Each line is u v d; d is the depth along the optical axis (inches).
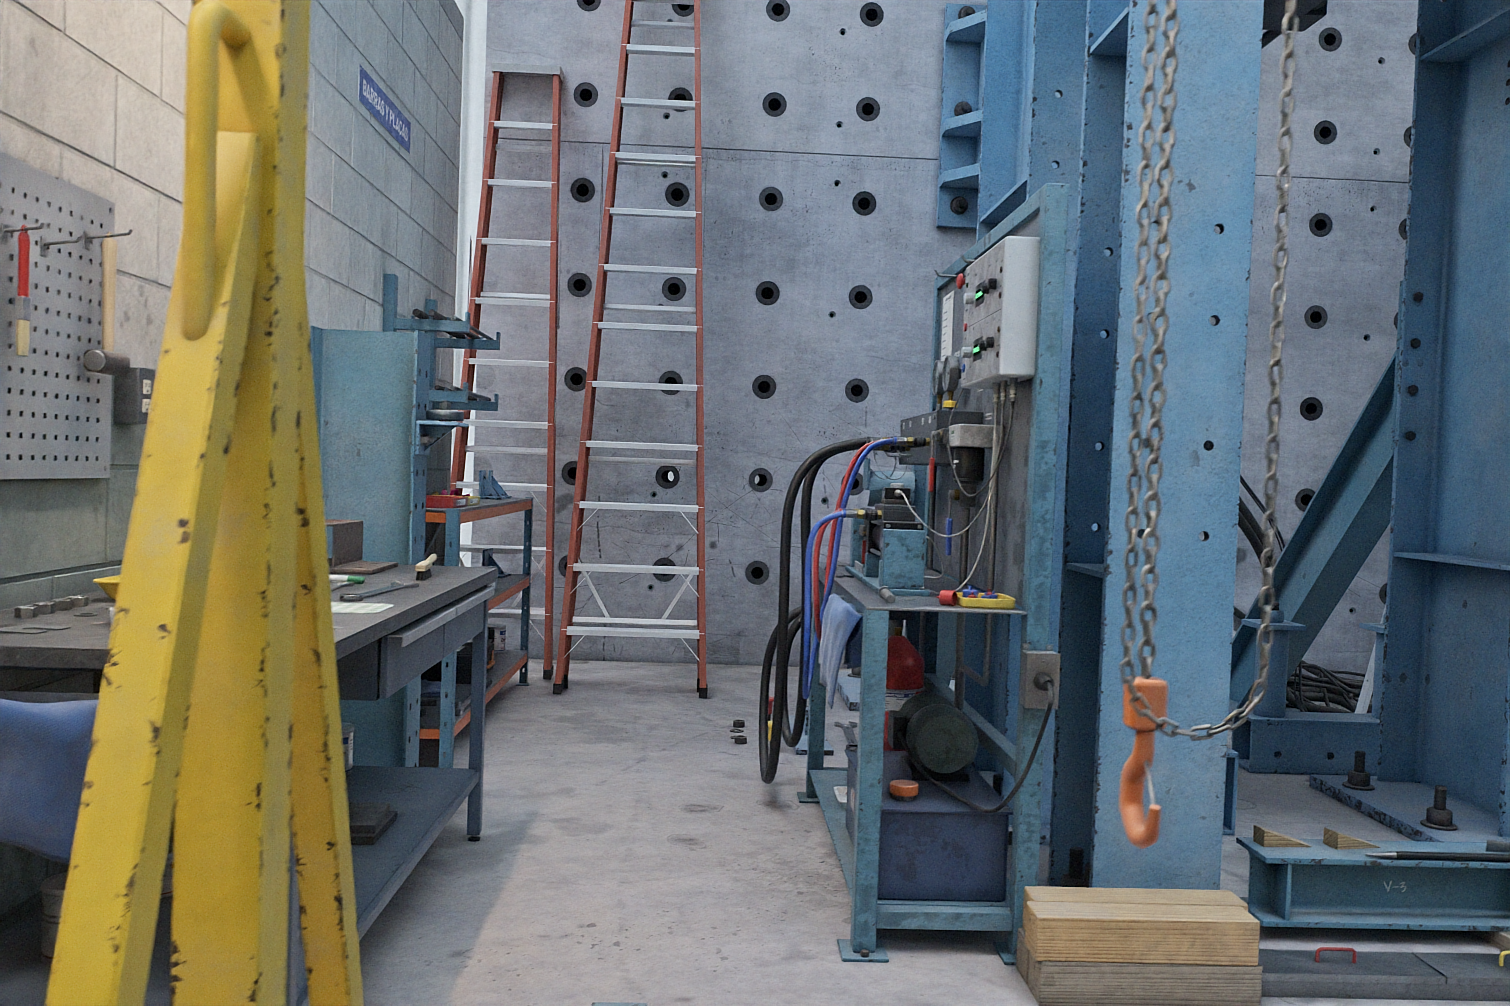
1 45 81.38
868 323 257.59
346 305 159.33
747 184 255.49
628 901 115.02
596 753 173.94
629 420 256.04
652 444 227.03
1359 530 184.27
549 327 239.48
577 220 254.18
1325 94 260.28
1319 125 260.51
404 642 91.51
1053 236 102.49
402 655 95.51
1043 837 137.54
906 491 120.49
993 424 120.82
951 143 254.94
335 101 151.82
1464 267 161.77
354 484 143.97
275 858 46.19
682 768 167.05
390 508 144.25
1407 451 166.45
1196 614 106.13
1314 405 263.17
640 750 176.79
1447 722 161.94
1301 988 98.70
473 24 428.85
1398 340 167.14
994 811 102.91
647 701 214.21
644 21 248.21
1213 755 106.61
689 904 114.83
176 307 41.18
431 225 204.95
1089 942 95.28
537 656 256.84
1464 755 158.09
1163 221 46.66
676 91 254.26
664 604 257.66
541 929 107.29
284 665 46.43
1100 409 117.81
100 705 37.34
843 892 119.71
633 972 98.87
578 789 154.21
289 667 47.00
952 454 125.32
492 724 190.66
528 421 255.12
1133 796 48.29
